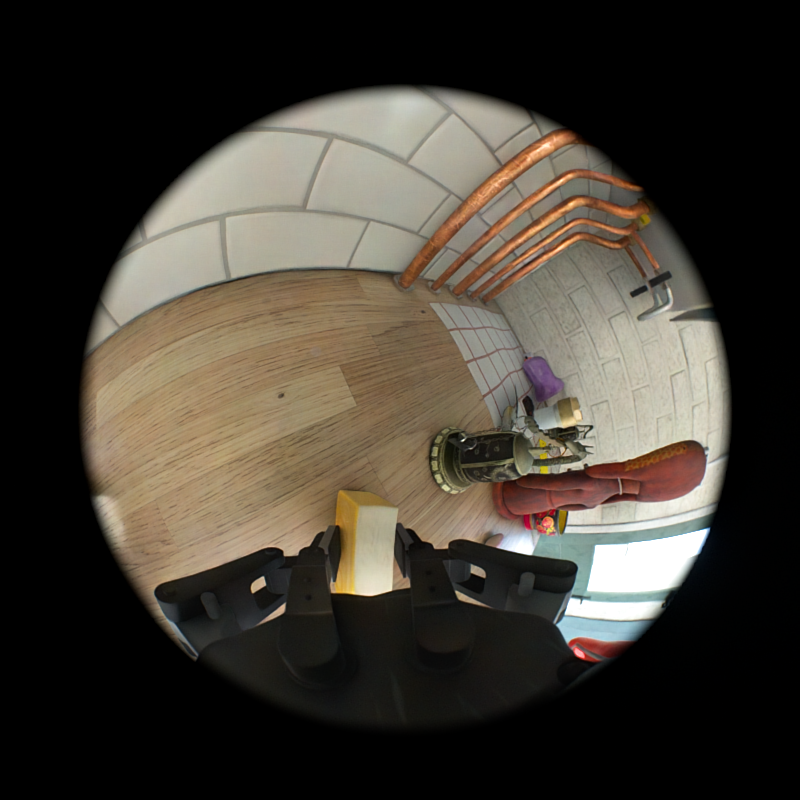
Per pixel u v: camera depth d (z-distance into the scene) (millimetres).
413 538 91
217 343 98
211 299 95
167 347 66
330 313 166
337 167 56
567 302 339
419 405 196
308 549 59
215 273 86
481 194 96
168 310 63
